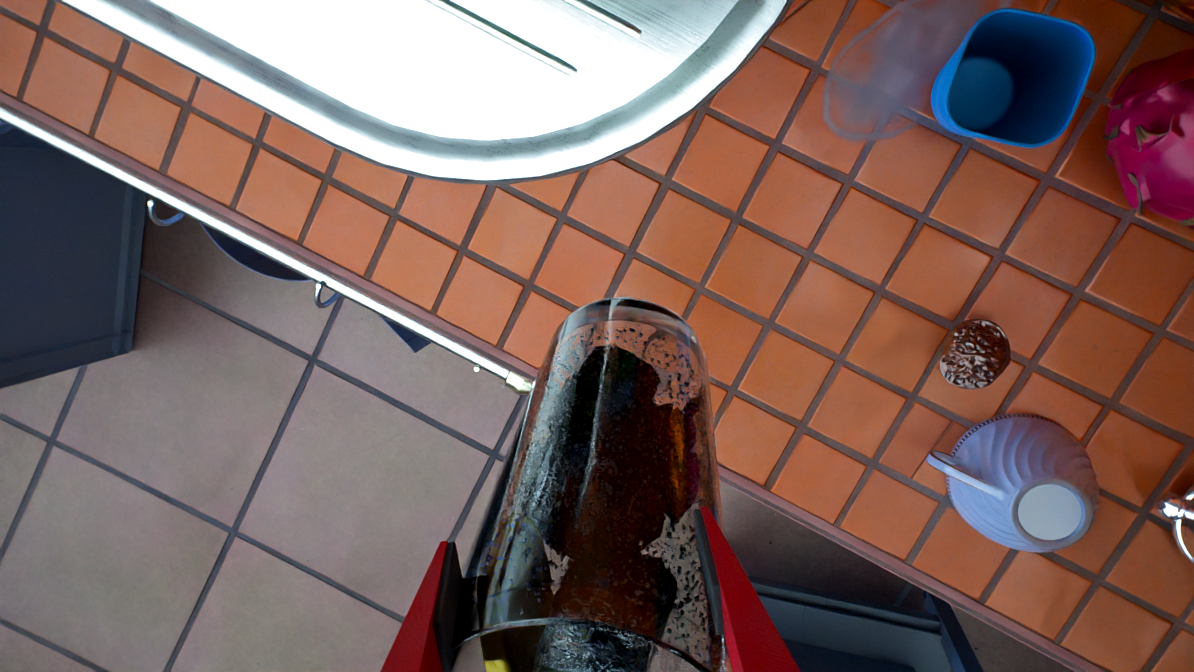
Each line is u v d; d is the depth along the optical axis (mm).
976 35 539
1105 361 617
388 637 1754
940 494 645
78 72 678
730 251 637
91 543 1801
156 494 1770
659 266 646
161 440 1750
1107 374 618
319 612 1764
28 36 679
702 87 620
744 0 614
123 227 1646
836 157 619
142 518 1780
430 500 1701
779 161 624
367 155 658
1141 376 616
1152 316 609
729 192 631
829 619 1481
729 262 638
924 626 1480
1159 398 617
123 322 1702
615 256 648
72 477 1785
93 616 1824
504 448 1667
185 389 1728
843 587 1625
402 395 1676
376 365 1674
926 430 639
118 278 1662
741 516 1629
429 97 652
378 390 1682
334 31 653
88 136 685
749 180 628
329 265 676
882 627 1472
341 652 1771
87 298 1597
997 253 616
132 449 1760
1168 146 522
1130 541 634
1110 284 609
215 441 1737
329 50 656
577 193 645
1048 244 611
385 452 1698
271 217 676
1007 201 609
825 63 611
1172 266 603
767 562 1636
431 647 221
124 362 1735
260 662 1796
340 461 1712
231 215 680
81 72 678
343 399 1692
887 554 656
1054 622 648
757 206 630
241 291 1685
